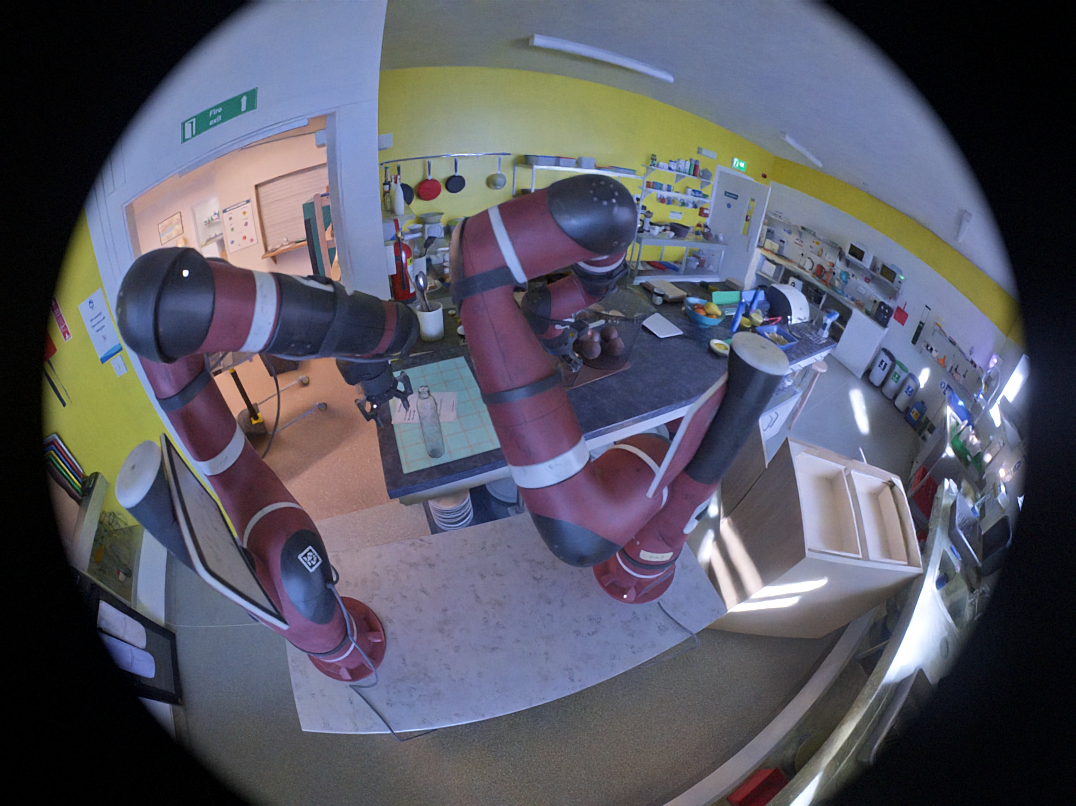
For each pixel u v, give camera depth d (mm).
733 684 1143
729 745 860
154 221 2504
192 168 461
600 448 1612
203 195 2986
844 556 890
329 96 581
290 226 3070
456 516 1275
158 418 838
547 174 3168
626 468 500
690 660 1290
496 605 671
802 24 339
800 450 1227
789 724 702
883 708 289
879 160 1224
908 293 2623
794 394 2192
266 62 369
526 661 578
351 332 388
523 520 843
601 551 447
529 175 3107
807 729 589
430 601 661
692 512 518
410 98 2098
